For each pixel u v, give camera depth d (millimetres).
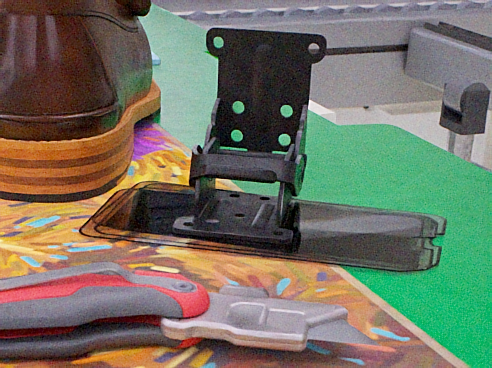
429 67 1166
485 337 386
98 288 361
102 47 506
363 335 359
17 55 476
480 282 431
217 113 506
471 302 413
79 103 486
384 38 1193
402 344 377
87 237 462
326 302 408
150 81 632
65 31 478
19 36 475
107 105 501
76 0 483
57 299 352
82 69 485
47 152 488
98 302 356
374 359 366
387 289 423
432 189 536
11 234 463
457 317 401
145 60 613
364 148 597
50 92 478
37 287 360
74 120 487
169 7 1178
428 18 1202
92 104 491
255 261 443
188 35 877
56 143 487
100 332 363
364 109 3932
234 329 354
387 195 526
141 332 363
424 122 3789
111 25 540
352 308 403
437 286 426
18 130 485
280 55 497
